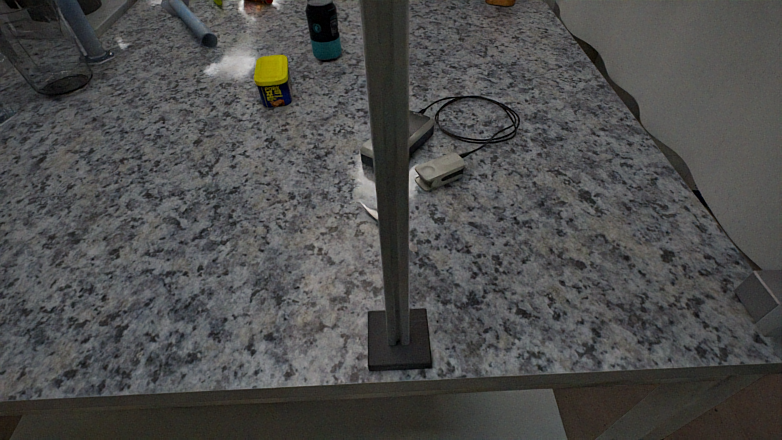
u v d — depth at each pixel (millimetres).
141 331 422
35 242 509
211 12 1002
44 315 438
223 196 556
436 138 630
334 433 879
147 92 750
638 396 1136
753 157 450
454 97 699
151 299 448
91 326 427
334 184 566
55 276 473
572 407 1122
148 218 531
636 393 1142
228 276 465
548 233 495
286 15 976
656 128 610
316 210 533
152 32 931
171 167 601
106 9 987
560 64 777
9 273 477
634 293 435
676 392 513
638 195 534
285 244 495
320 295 445
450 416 895
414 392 429
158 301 446
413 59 807
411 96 715
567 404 1128
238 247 494
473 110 680
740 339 397
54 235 516
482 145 577
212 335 416
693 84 540
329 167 591
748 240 459
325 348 403
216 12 1002
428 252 481
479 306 430
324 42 778
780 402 1115
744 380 440
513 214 518
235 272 469
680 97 561
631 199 530
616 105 678
